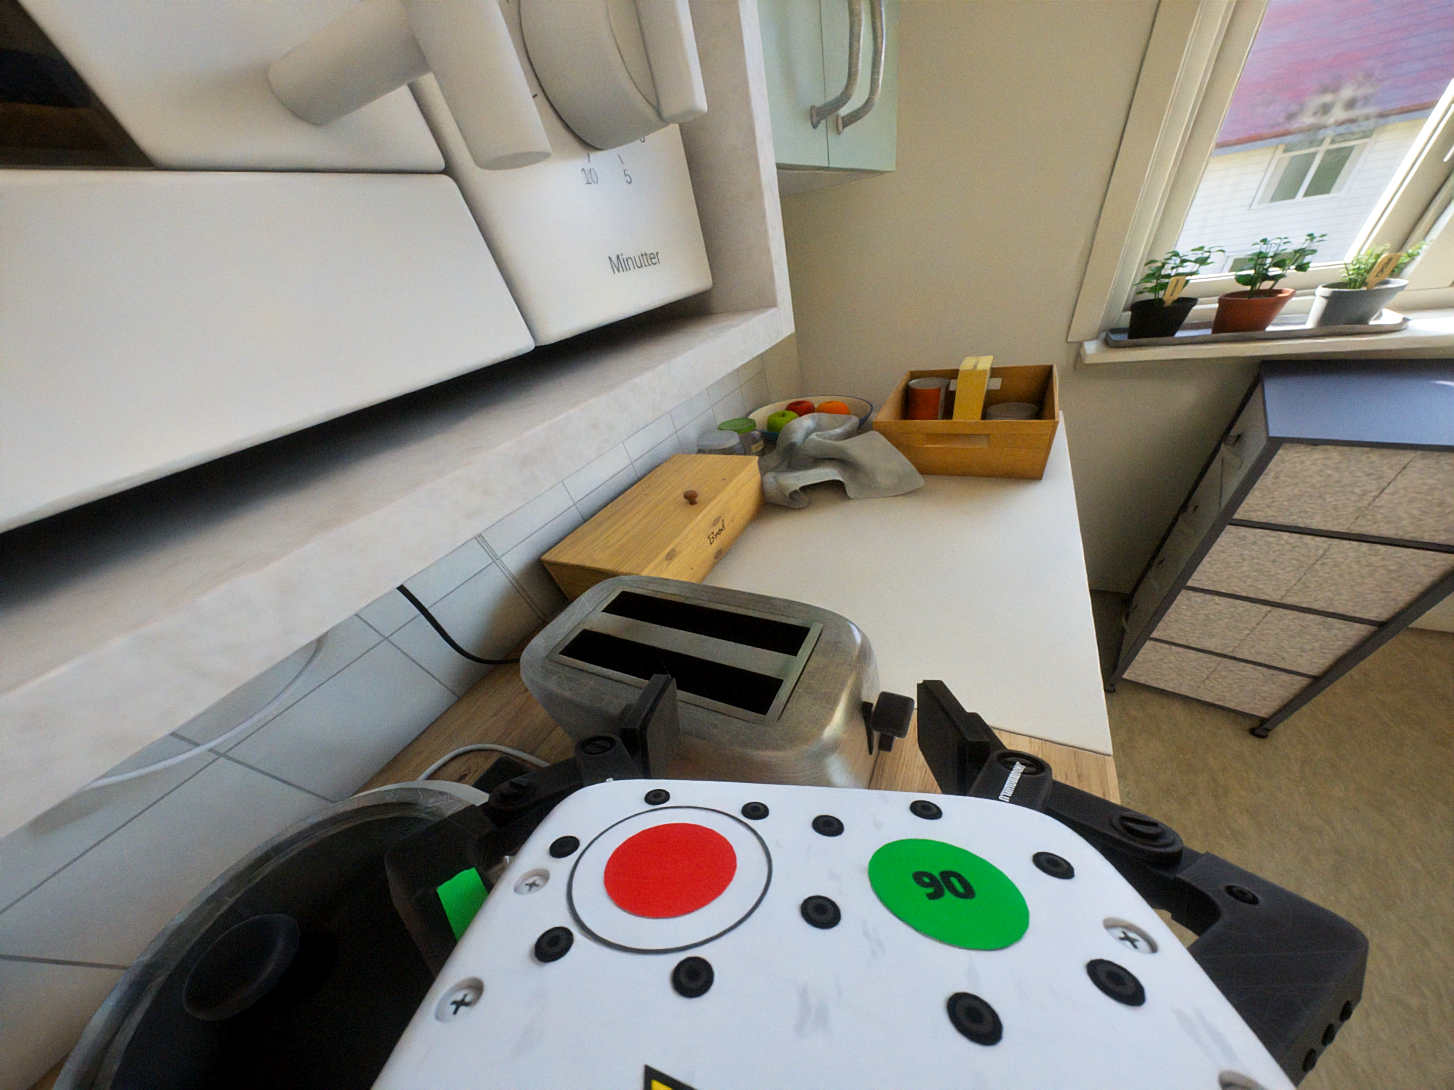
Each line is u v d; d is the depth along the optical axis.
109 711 0.060
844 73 0.526
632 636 0.382
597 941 0.066
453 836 0.106
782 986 0.058
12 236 0.061
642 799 0.098
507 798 0.115
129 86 0.067
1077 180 0.931
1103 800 0.106
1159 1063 0.050
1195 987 0.059
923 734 0.154
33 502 0.066
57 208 0.064
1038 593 0.571
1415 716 1.097
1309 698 0.987
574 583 0.637
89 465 0.069
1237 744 1.108
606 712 0.329
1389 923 0.824
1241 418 1.026
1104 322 1.130
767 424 1.097
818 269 1.220
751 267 0.210
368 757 0.496
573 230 0.138
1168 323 0.975
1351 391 0.809
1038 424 0.724
